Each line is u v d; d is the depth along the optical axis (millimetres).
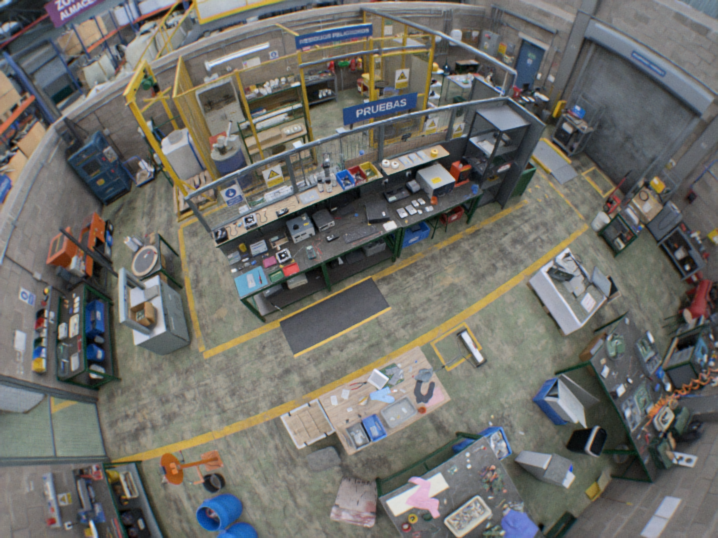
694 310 2971
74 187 4143
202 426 3059
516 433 2940
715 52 1647
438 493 2016
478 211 4813
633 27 2853
